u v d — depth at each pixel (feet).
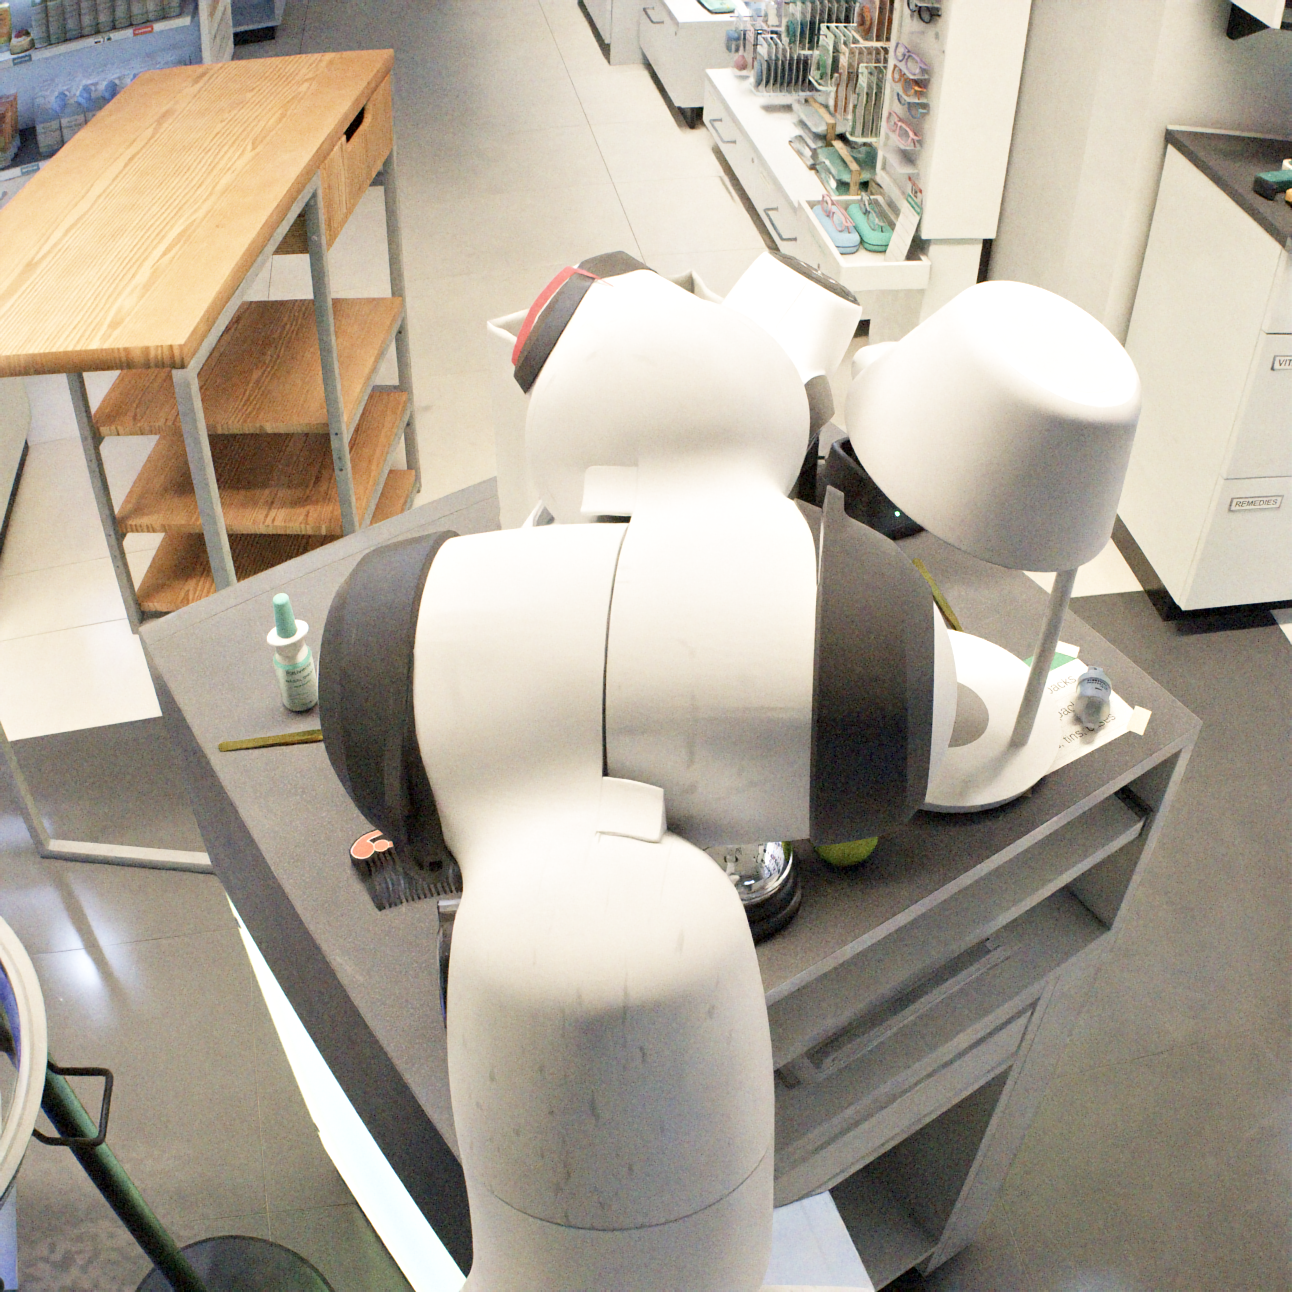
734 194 12.911
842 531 1.552
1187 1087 6.753
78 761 7.713
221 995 6.760
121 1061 6.442
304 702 3.559
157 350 4.899
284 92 6.715
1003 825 3.473
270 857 3.267
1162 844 7.799
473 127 13.936
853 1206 5.874
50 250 5.472
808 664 1.460
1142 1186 6.377
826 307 2.779
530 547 1.528
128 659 8.294
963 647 3.804
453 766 1.477
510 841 1.463
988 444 2.742
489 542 1.552
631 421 1.594
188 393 5.052
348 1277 5.836
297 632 3.436
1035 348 2.754
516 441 3.606
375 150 7.153
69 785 7.588
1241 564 8.541
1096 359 2.818
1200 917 7.469
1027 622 3.975
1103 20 7.758
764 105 12.422
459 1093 1.470
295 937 3.410
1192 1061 6.856
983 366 2.696
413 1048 2.957
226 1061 6.512
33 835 7.075
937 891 3.332
